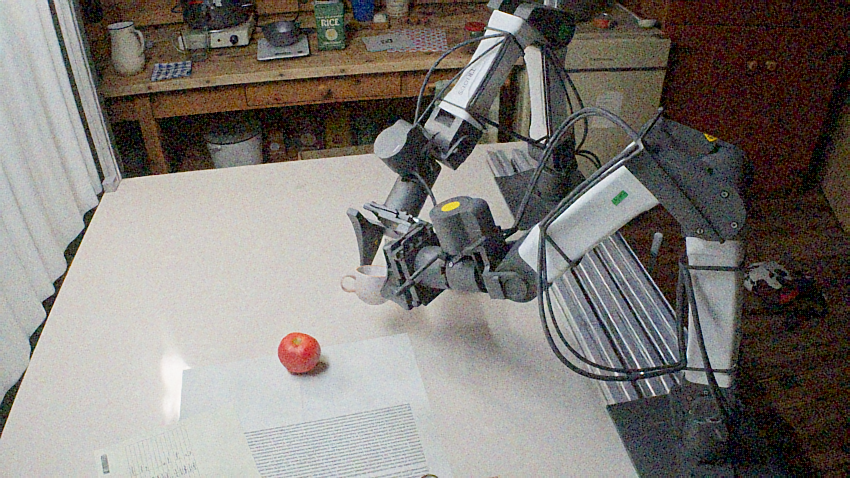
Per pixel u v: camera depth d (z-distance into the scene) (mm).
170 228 1258
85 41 1643
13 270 946
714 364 653
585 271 1074
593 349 923
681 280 611
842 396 1854
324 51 2137
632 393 852
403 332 1014
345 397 903
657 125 596
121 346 982
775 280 2205
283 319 1039
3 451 802
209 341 995
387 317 1043
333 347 986
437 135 966
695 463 735
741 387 1910
